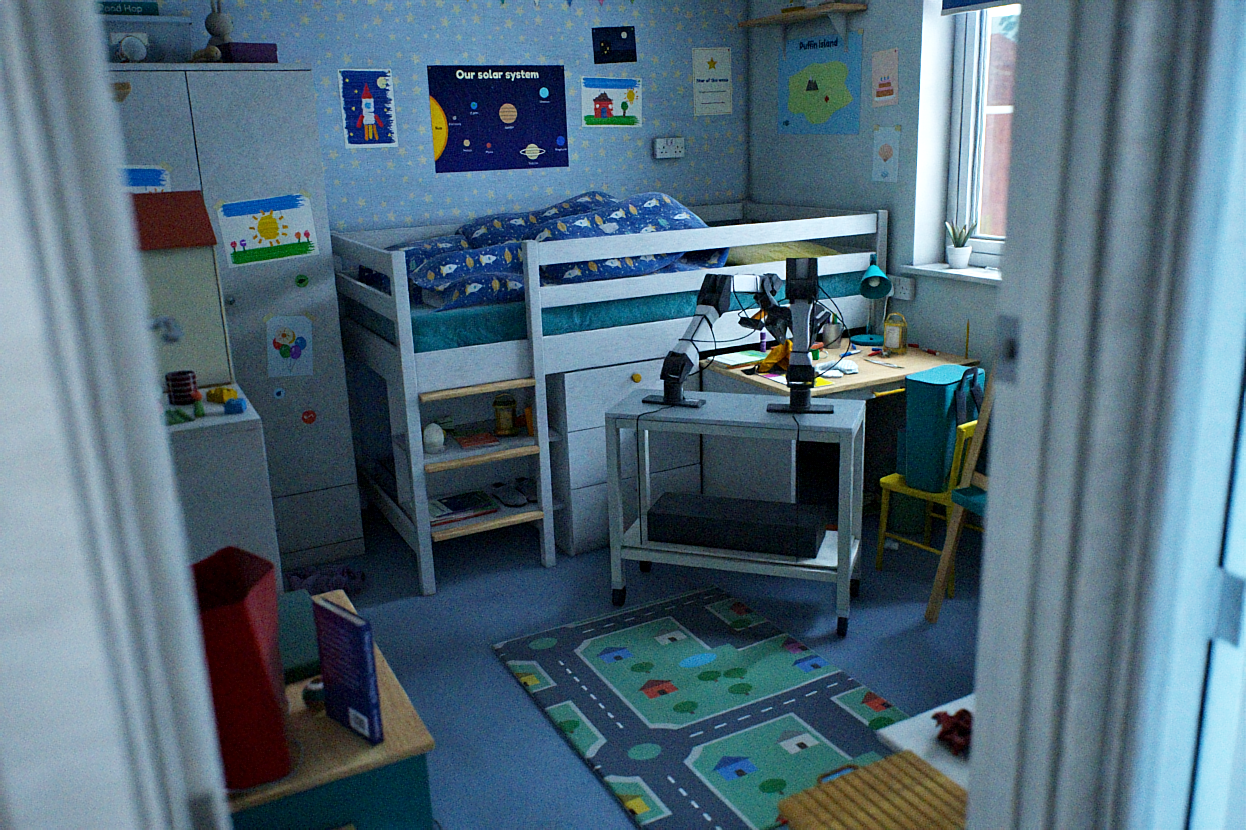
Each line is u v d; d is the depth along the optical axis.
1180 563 0.988
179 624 0.694
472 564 3.640
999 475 1.031
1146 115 0.871
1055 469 0.967
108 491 0.586
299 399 3.524
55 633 0.547
